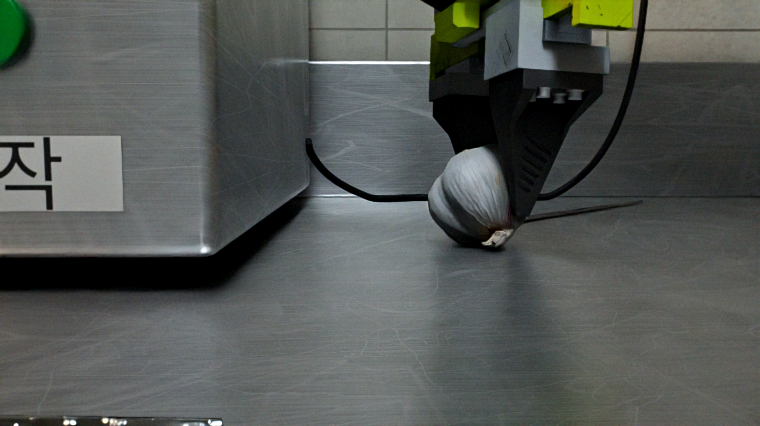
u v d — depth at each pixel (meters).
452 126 0.386
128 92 0.234
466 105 0.379
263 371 0.163
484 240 0.349
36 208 0.237
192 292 0.248
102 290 0.251
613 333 0.196
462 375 0.161
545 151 0.325
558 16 0.291
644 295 0.244
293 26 0.470
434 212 0.351
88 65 0.233
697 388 0.152
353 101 0.651
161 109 0.235
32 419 0.127
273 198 0.374
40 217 0.238
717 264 0.305
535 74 0.295
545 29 0.292
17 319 0.210
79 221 0.238
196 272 0.285
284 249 0.346
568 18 0.285
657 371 0.164
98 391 0.150
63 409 0.140
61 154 0.236
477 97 0.380
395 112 0.653
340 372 0.163
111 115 0.235
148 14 0.232
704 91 0.655
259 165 0.328
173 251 0.241
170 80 0.234
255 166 0.316
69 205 0.237
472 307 0.226
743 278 0.274
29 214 0.238
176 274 0.281
